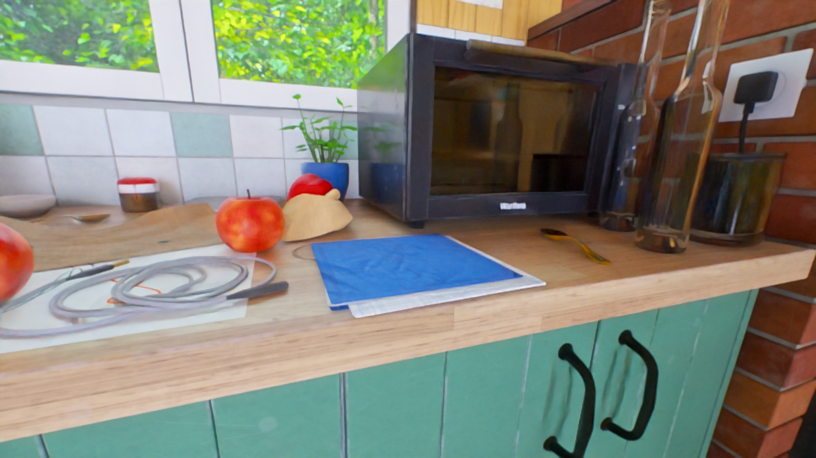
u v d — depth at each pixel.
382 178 0.542
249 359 0.199
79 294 0.249
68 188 0.633
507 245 0.408
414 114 0.412
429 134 0.425
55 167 0.619
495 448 0.358
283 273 0.300
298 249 0.376
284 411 0.260
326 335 0.213
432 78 0.413
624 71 0.509
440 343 0.246
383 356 0.232
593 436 0.416
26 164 0.604
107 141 0.635
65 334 0.195
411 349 0.238
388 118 0.489
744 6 0.466
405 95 0.418
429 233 0.464
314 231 0.420
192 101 0.673
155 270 0.287
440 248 0.374
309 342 0.210
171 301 0.226
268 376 0.206
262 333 0.200
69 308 0.219
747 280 0.373
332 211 0.431
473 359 0.315
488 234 0.464
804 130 0.420
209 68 0.667
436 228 0.497
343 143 0.784
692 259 0.363
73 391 0.172
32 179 0.612
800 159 0.425
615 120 0.527
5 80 0.573
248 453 0.259
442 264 0.319
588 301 0.290
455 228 0.499
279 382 0.210
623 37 0.632
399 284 0.268
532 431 0.372
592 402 0.325
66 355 0.175
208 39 0.655
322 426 0.276
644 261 0.353
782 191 0.445
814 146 0.413
